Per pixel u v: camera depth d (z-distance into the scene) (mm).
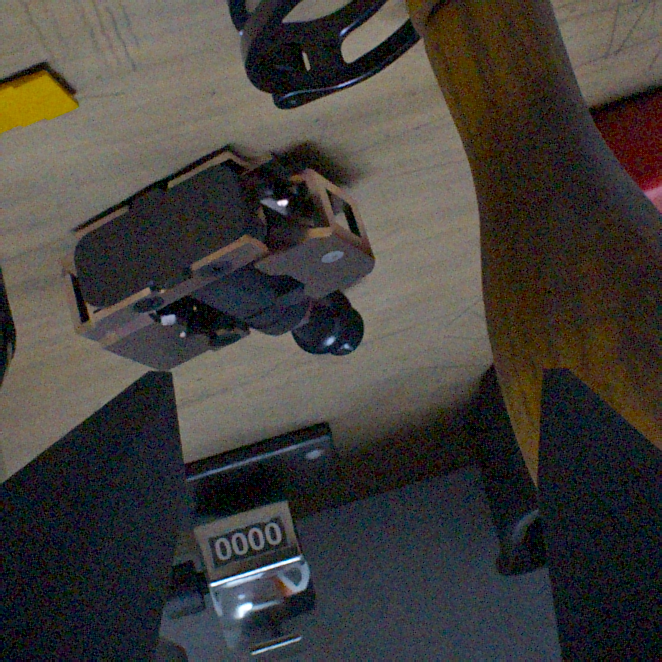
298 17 322
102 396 468
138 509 92
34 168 343
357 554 642
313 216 369
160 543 98
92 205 365
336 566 640
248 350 469
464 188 415
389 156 387
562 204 171
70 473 88
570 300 165
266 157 366
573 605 90
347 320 426
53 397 458
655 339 162
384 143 380
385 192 403
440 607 631
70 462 89
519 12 184
